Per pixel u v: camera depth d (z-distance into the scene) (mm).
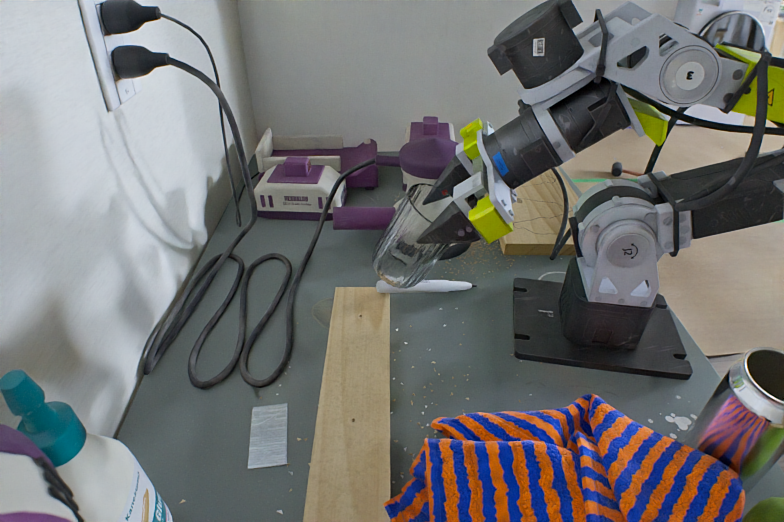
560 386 444
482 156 396
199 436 397
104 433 381
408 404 428
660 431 399
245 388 441
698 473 306
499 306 539
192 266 601
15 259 285
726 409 310
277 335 500
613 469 326
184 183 579
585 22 3054
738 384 303
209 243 646
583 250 424
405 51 865
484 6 823
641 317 441
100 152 390
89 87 370
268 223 690
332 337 471
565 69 340
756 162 388
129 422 406
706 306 1665
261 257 607
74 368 346
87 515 235
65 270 340
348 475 351
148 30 474
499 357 475
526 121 380
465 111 938
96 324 380
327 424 388
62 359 332
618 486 315
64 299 338
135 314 449
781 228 2132
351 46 856
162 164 516
